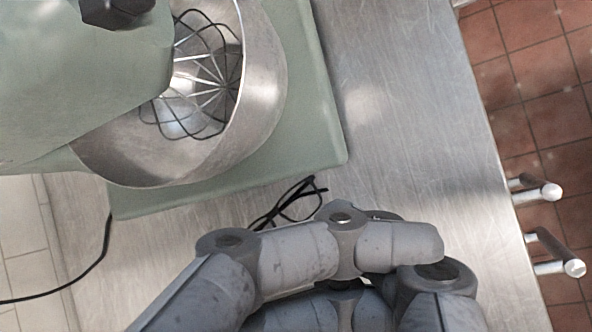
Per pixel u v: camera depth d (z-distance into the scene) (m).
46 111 0.221
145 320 0.078
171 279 0.614
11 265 0.630
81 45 0.188
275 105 0.381
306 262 0.108
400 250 0.112
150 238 0.625
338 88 0.502
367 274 0.130
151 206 0.571
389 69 0.478
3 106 0.198
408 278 0.106
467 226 0.456
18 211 0.662
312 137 0.476
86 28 0.186
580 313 1.188
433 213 0.468
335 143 0.467
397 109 0.477
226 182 0.523
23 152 0.281
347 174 0.504
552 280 1.210
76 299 0.692
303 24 0.473
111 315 0.664
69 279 0.695
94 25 0.188
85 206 0.672
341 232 0.112
